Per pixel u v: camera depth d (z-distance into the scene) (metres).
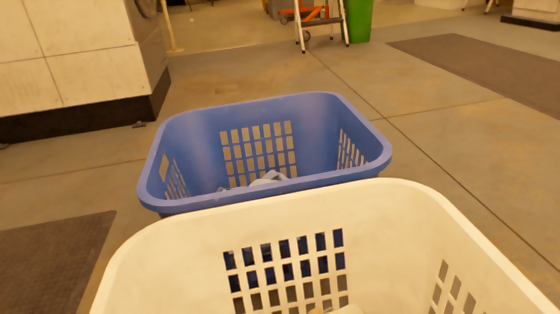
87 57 1.748
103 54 1.755
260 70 2.646
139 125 1.889
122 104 1.871
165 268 0.622
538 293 0.419
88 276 0.958
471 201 1.069
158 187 0.809
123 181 1.395
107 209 1.235
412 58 2.503
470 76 2.029
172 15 6.947
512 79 1.917
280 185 0.680
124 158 1.575
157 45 2.219
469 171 1.208
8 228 1.196
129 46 1.759
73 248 1.060
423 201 0.619
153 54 2.061
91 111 1.860
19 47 1.681
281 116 1.142
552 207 1.008
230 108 1.109
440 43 2.770
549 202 1.028
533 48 2.409
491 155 1.282
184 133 1.092
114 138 1.789
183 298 0.650
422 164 1.277
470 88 1.882
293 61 2.779
